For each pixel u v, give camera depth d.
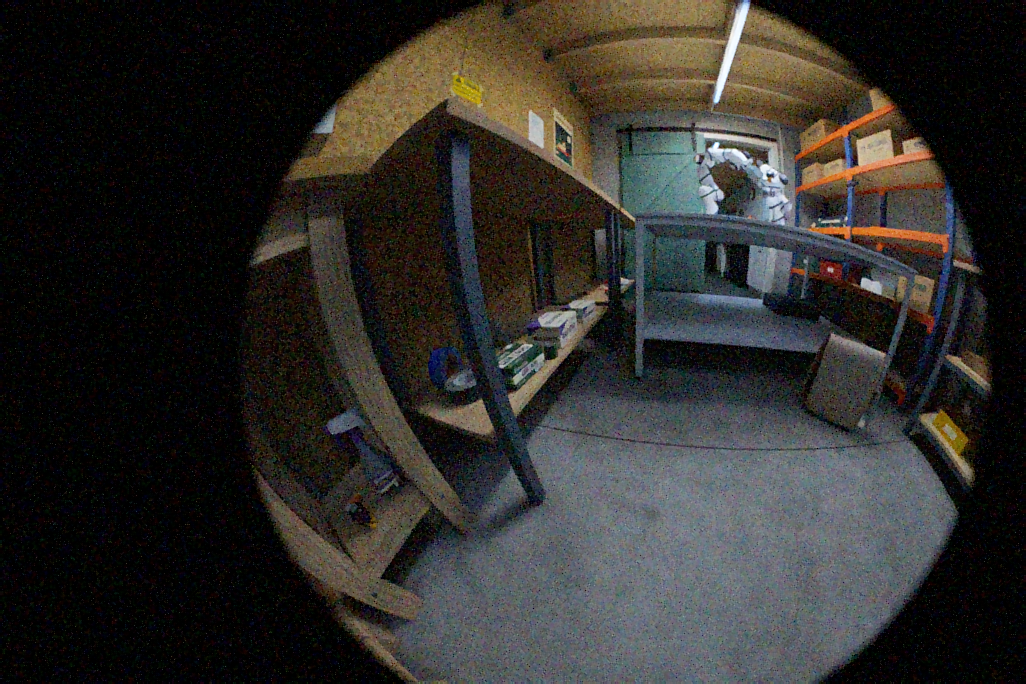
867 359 0.588
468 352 0.363
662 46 0.734
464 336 0.348
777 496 0.536
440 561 0.372
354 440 0.259
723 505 0.552
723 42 0.509
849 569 0.252
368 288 0.405
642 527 0.523
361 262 0.363
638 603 0.343
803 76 0.568
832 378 0.722
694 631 0.265
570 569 0.420
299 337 0.234
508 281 1.188
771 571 0.346
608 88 1.381
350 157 0.109
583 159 1.903
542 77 0.870
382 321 0.516
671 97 1.495
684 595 0.348
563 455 0.762
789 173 1.646
